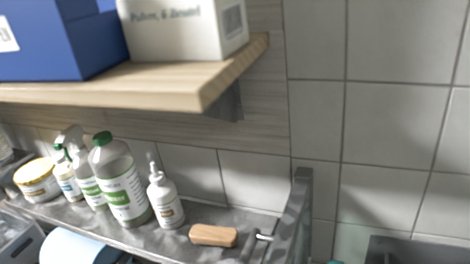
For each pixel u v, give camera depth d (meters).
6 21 0.304
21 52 0.323
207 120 0.561
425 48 0.366
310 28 0.408
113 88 0.285
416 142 0.436
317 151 0.510
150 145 0.655
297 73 0.451
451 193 0.457
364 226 0.561
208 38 0.306
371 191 0.513
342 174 0.516
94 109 0.663
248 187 0.614
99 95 0.295
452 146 0.418
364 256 0.604
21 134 0.861
